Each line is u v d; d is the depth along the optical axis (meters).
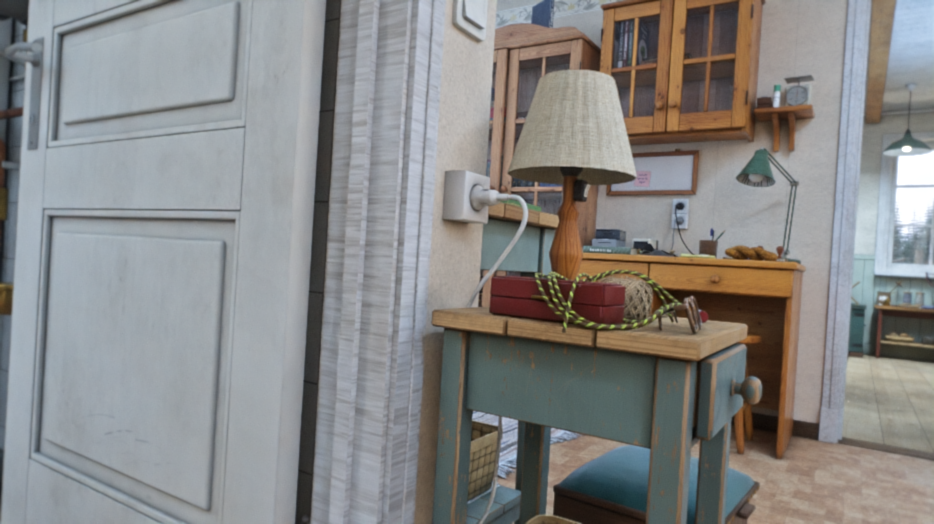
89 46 1.139
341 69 0.853
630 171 0.905
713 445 0.865
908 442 2.660
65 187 1.165
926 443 2.662
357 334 0.816
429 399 0.882
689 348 0.625
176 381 0.963
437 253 0.878
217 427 0.917
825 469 2.198
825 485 2.023
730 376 0.740
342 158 0.848
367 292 0.817
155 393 0.994
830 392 2.580
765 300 2.715
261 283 0.853
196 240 0.948
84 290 1.126
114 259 1.072
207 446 0.917
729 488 1.051
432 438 0.894
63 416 1.156
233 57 0.912
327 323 0.855
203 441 0.922
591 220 3.109
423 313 0.831
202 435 0.924
